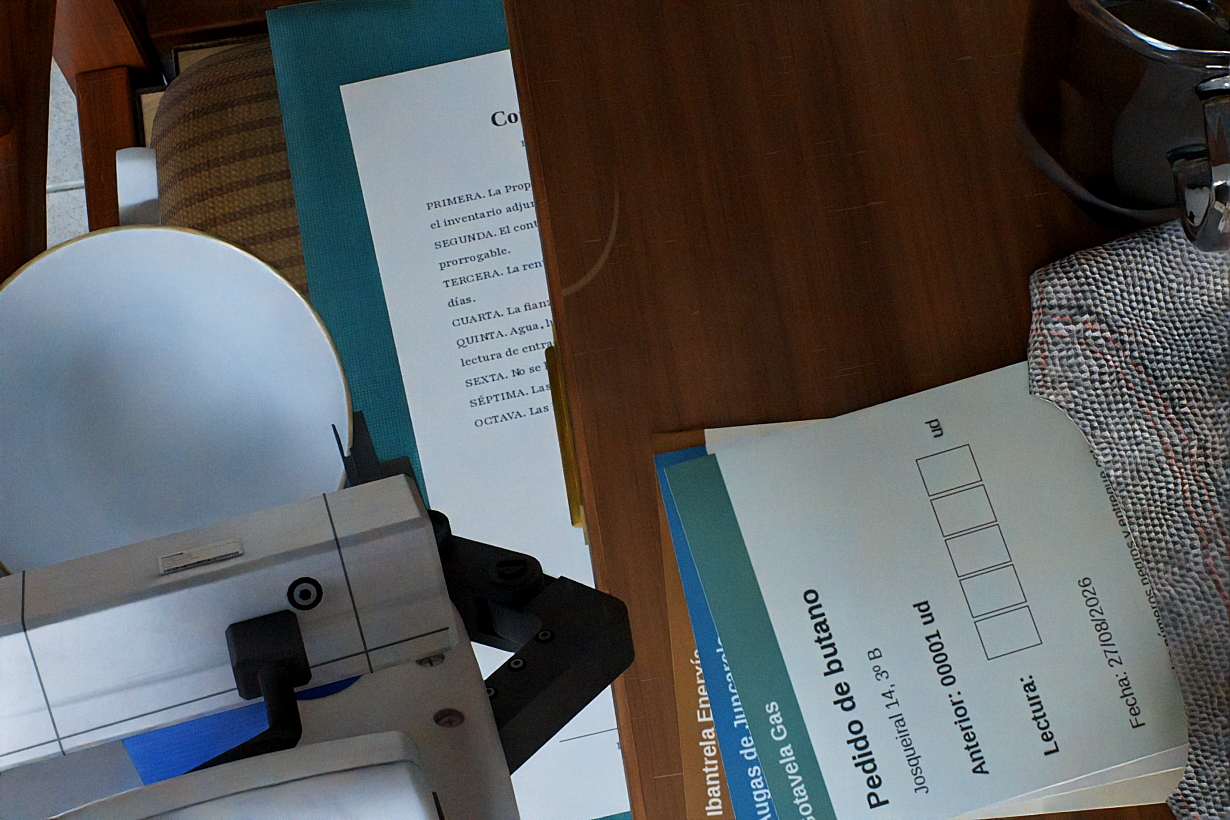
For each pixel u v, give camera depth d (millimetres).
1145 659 676
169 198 1067
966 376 705
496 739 505
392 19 1066
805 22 741
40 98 990
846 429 699
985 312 711
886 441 697
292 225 1042
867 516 691
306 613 461
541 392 1010
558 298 716
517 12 744
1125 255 704
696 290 715
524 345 1017
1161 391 695
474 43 1062
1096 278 703
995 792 666
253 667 443
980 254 717
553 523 993
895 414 700
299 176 1044
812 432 699
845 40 739
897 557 687
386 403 1012
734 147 729
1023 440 697
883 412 700
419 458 1004
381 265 1029
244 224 1046
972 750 670
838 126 730
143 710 460
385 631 465
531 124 733
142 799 389
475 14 1066
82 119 1093
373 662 467
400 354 1017
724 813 667
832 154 728
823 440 698
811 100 733
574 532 992
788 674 677
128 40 1085
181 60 1103
